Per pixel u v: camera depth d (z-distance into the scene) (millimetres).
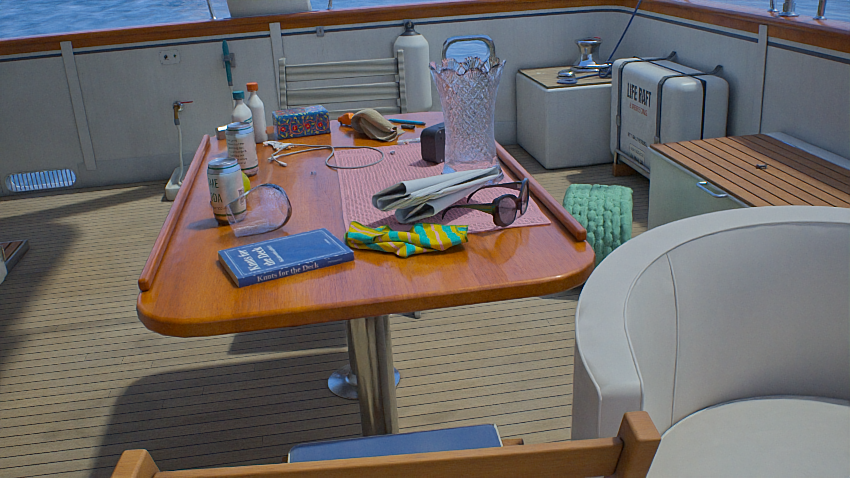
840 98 2749
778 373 1394
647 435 643
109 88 4416
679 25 3897
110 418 2281
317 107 2259
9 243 3630
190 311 1198
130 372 2527
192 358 2592
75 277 3306
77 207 4232
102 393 2414
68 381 2494
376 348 1514
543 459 684
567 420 2142
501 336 2608
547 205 1520
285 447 2104
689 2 3751
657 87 3559
